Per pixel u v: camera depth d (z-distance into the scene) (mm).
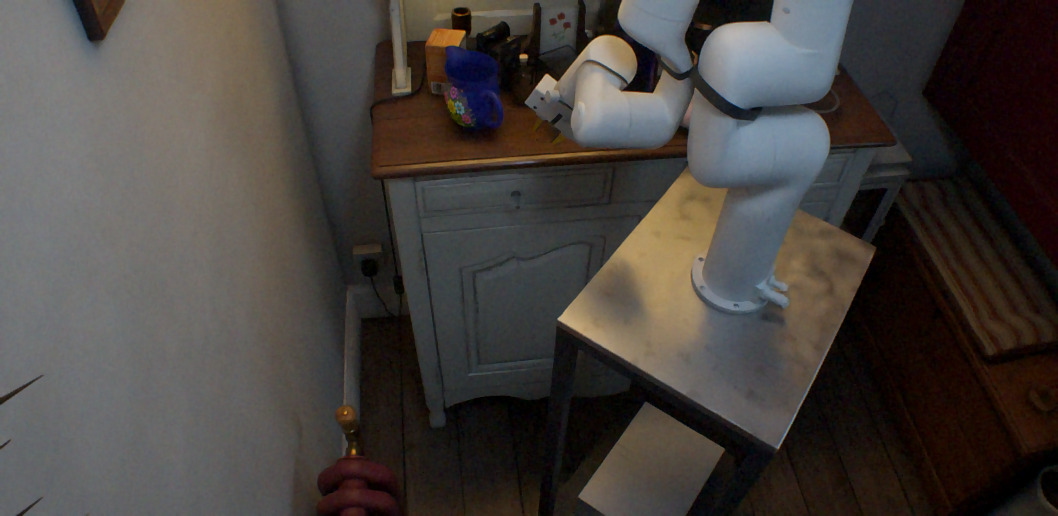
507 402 2044
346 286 2108
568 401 1164
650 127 899
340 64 1545
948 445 1762
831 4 683
